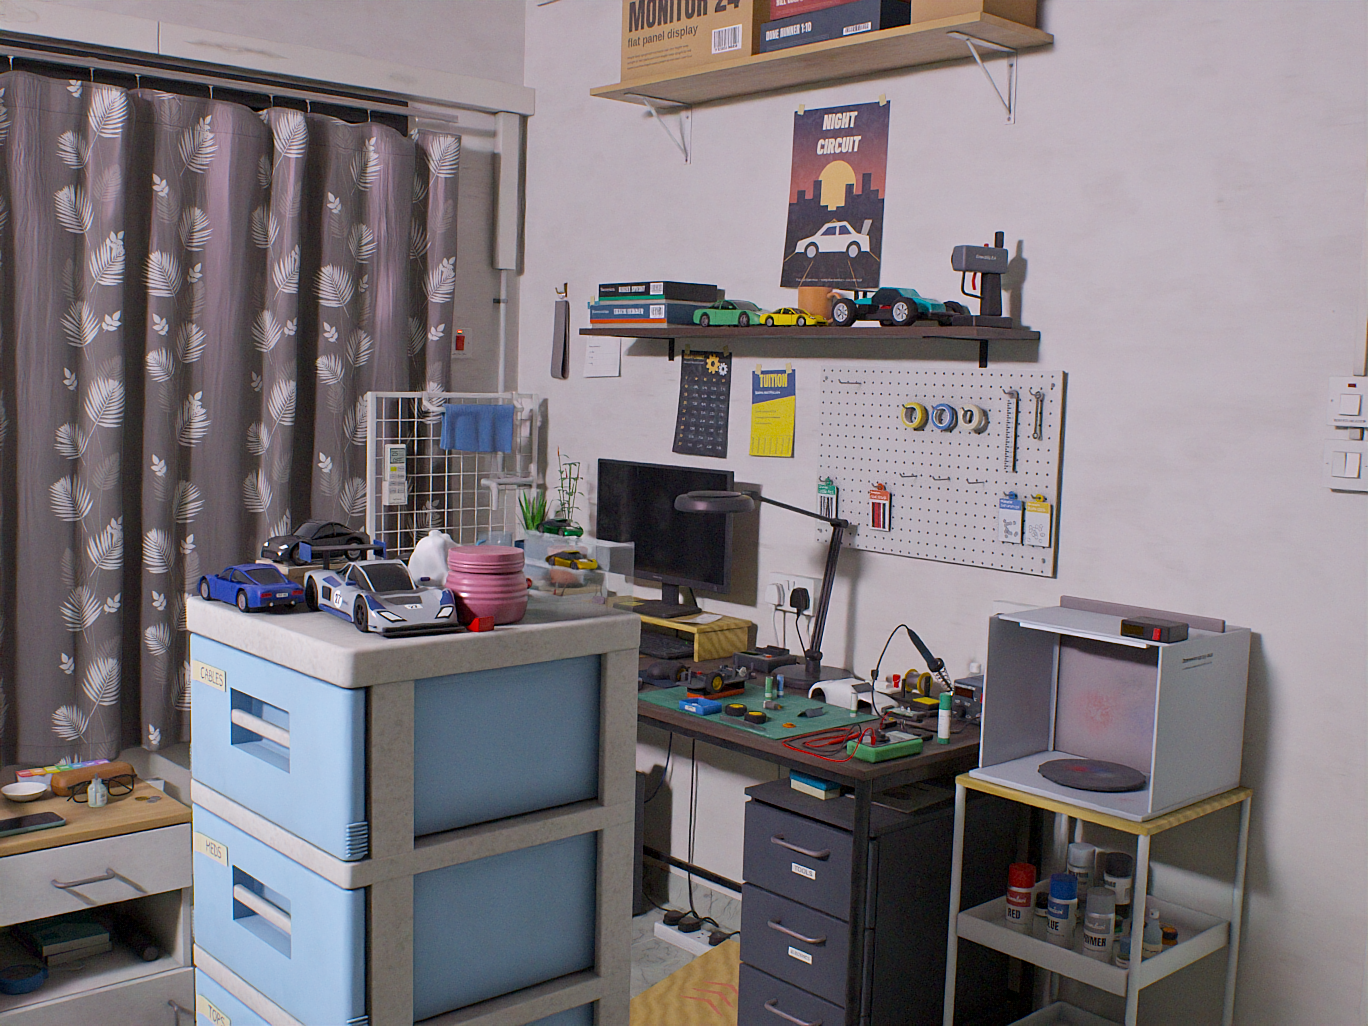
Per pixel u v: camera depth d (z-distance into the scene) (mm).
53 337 3324
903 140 3208
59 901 2572
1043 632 2798
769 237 3530
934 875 2781
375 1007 1545
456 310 4164
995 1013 2932
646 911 3849
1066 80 2891
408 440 4054
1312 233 2534
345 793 1502
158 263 3473
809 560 3482
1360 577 2501
